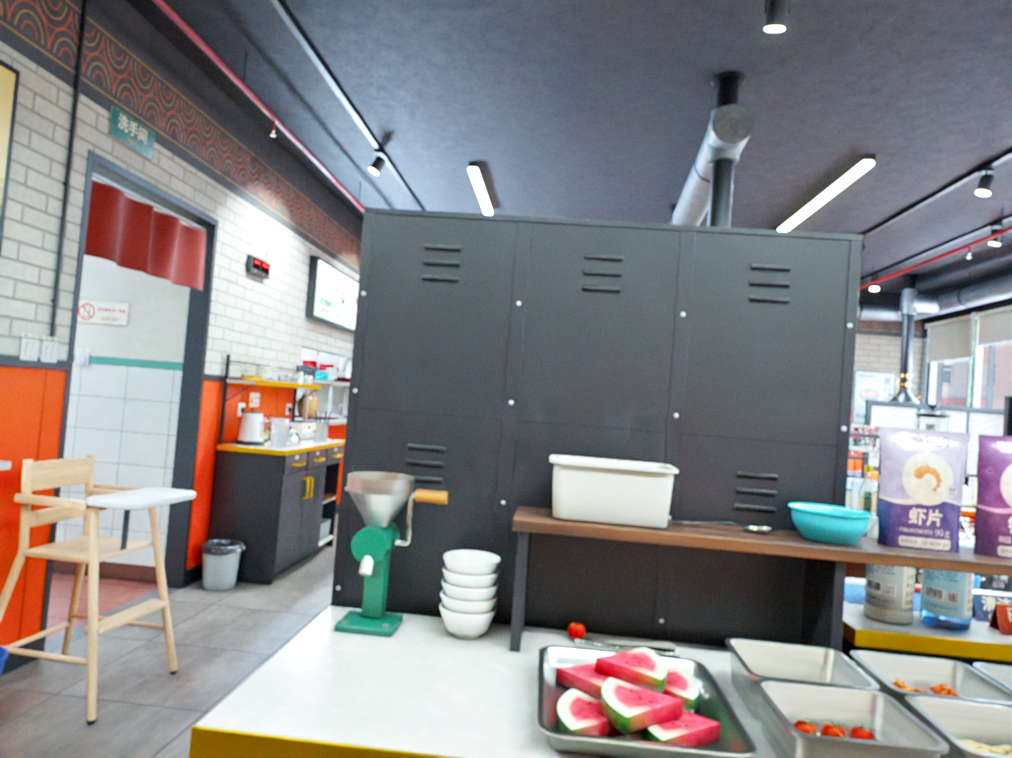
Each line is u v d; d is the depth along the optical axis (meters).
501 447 1.297
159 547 2.874
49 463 2.692
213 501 4.346
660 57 3.341
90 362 4.236
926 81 3.372
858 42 3.079
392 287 1.328
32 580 2.891
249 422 4.426
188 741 2.375
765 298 1.268
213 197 4.112
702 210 4.461
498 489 1.294
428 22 3.190
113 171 3.210
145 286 4.229
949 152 4.192
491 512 1.295
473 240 1.319
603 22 3.078
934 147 4.136
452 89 3.863
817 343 1.262
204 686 2.809
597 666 0.996
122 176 3.280
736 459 1.264
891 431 1.166
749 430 1.265
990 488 1.122
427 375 1.315
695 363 1.277
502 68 3.575
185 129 3.764
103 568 4.176
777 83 3.507
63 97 2.861
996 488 1.118
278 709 0.865
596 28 3.131
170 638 2.887
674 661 1.068
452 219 1.324
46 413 2.899
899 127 3.902
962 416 6.273
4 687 2.665
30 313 2.771
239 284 4.521
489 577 1.160
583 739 0.789
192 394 4.123
